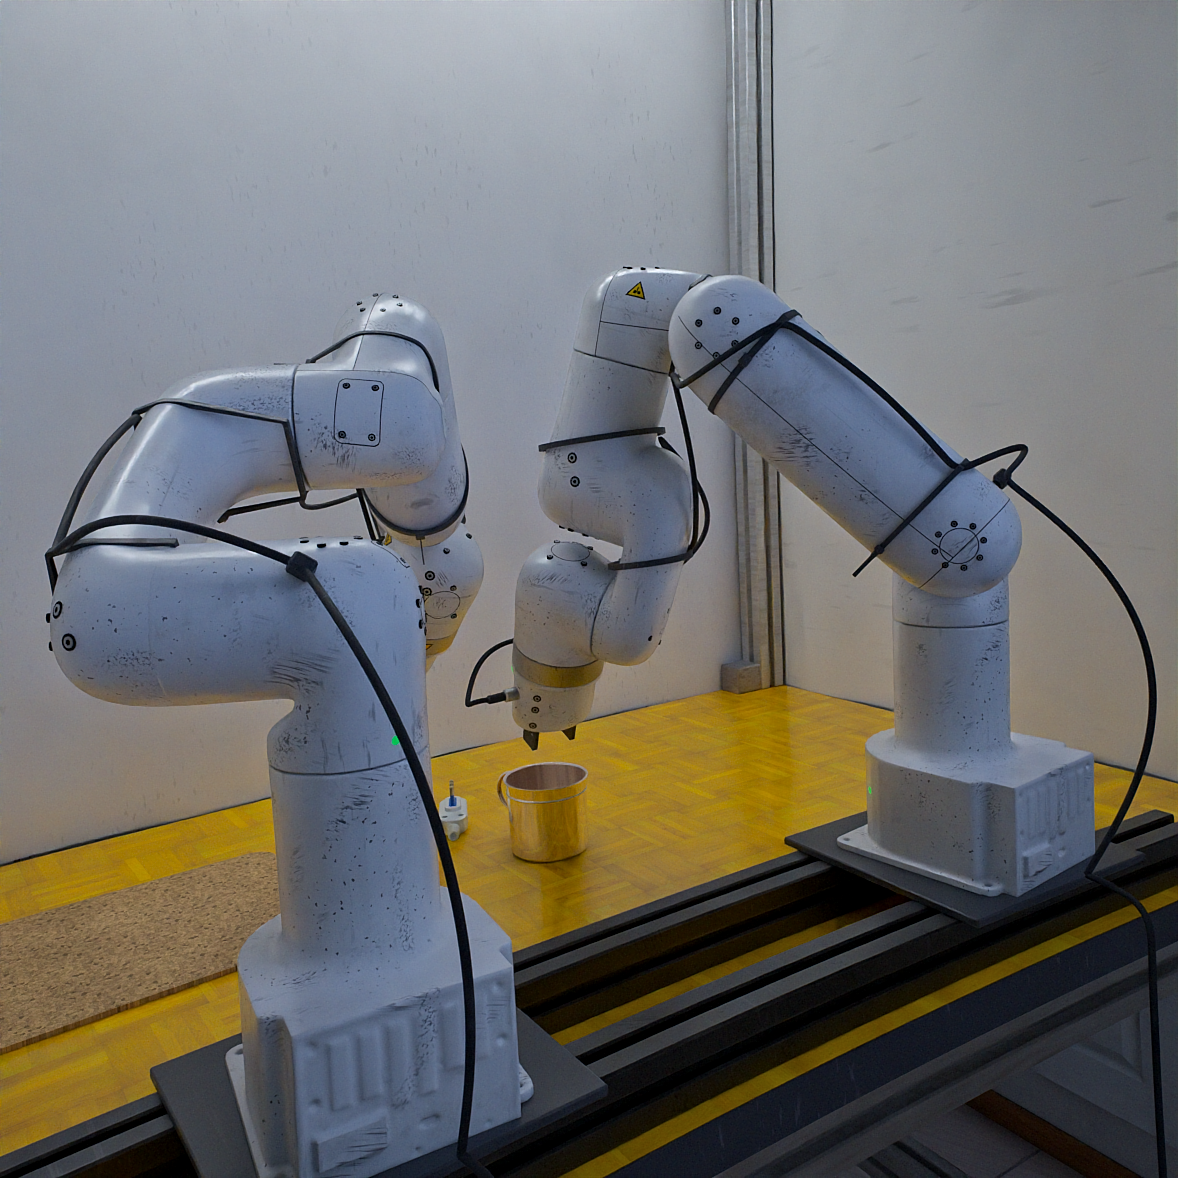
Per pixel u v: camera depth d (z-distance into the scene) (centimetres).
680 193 141.5
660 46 137.8
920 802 80.1
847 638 143.5
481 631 131.5
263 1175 52.7
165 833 111.3
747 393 70.8
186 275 110.3
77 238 105.3
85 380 106.6
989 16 117.4
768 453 72.1
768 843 99.2
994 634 79.9
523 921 86.7
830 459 70.1
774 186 144.4
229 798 117.3
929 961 74.7
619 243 137.6
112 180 106.4
